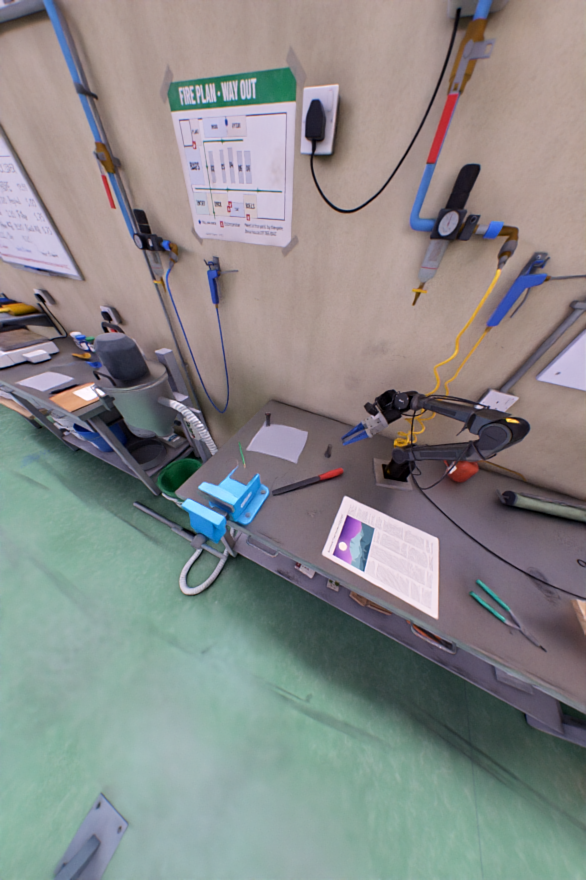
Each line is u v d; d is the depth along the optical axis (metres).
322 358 0.894
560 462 0.773
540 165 0.425
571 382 0.605
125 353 0.805
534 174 0.434
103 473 1.785
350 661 1.088
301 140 0.509
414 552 0.632
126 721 0.908
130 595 1.215
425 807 0.817
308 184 0.577
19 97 0.728
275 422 1.028
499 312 0.555
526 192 0.451
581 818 0.824
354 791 0.830
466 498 0.788
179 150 0.643
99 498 1.623
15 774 0.805
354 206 0.568
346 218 0.590
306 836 0.761
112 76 0.598
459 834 0.784
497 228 0.462
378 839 0.766
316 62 0.453
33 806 0.764
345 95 0.465
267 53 0.471
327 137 0.489
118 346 0.784
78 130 0.719
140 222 0.775
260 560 1.224
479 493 0.809
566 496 0.829
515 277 0.533
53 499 1.591
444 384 0.733
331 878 0.714
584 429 0.679
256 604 1.228
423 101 0.432
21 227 1.102
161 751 0.862
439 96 0.422
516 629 0.518
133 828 0.749
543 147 0.412
